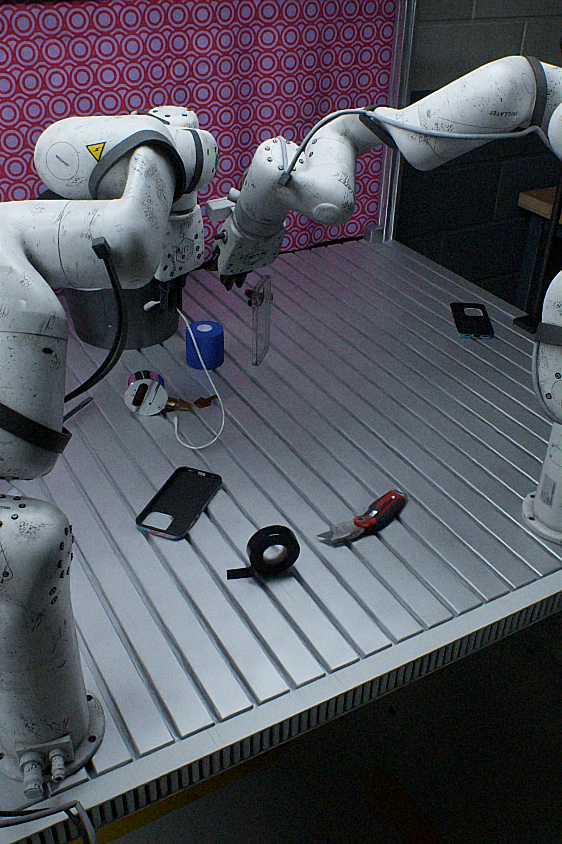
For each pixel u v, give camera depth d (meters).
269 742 0.939
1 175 1.644
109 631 1.020
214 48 1.738
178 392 1.504
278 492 1.263
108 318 1.577
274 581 1.102
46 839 0.819
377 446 1.373
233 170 1.903
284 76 1.846
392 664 0.993
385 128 1.099
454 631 1.040
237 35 1.755
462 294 1.895
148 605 1.075
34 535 0.710
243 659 0.990
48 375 0.732
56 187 0.847
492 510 1.240
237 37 1.757
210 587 1.089
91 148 0.817
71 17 1.573
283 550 1.111
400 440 1.390
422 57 2.200
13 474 0.731
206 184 1.086
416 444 1.396
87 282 0.791
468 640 1.053
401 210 2.425
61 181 0.838
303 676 0.971
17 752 0.827
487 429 1.425
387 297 1.869
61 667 0.797
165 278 1.246
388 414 1.457
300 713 0.933
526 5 2.288
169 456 1.333
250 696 0.959
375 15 1.888
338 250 2.100
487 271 2.741
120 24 1.616
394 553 1.167
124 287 0.796
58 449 0.743
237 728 0.911
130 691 0.945
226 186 1.915
